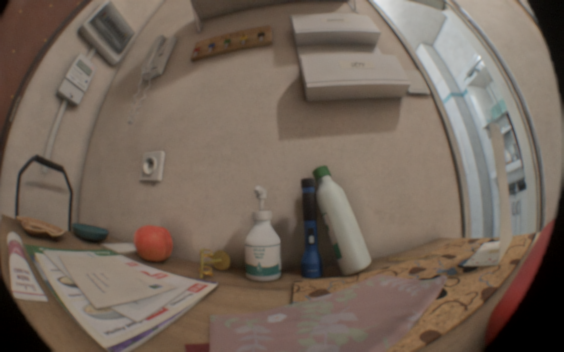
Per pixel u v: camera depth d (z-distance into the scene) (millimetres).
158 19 814
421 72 378
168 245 283
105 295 83
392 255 250
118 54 625
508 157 550
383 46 440
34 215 203
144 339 55
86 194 444
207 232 341
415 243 255
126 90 584
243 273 268
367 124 364
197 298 147
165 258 278
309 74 368
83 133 507
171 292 145
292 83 435
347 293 147
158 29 741
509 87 278
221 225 342
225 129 420
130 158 449
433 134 323
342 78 352
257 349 72
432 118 336
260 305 151
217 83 479
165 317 94
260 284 217
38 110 263
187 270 253
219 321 111
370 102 381
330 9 543
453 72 1271
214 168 389
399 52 423
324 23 431
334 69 363
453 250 143
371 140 351
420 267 149
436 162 300
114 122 529
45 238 119
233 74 481
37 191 244
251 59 492
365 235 288
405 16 1267
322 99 399
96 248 221
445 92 1328
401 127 346
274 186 354
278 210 336
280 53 482
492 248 70
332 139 367
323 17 443
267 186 356
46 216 262
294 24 445
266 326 105
